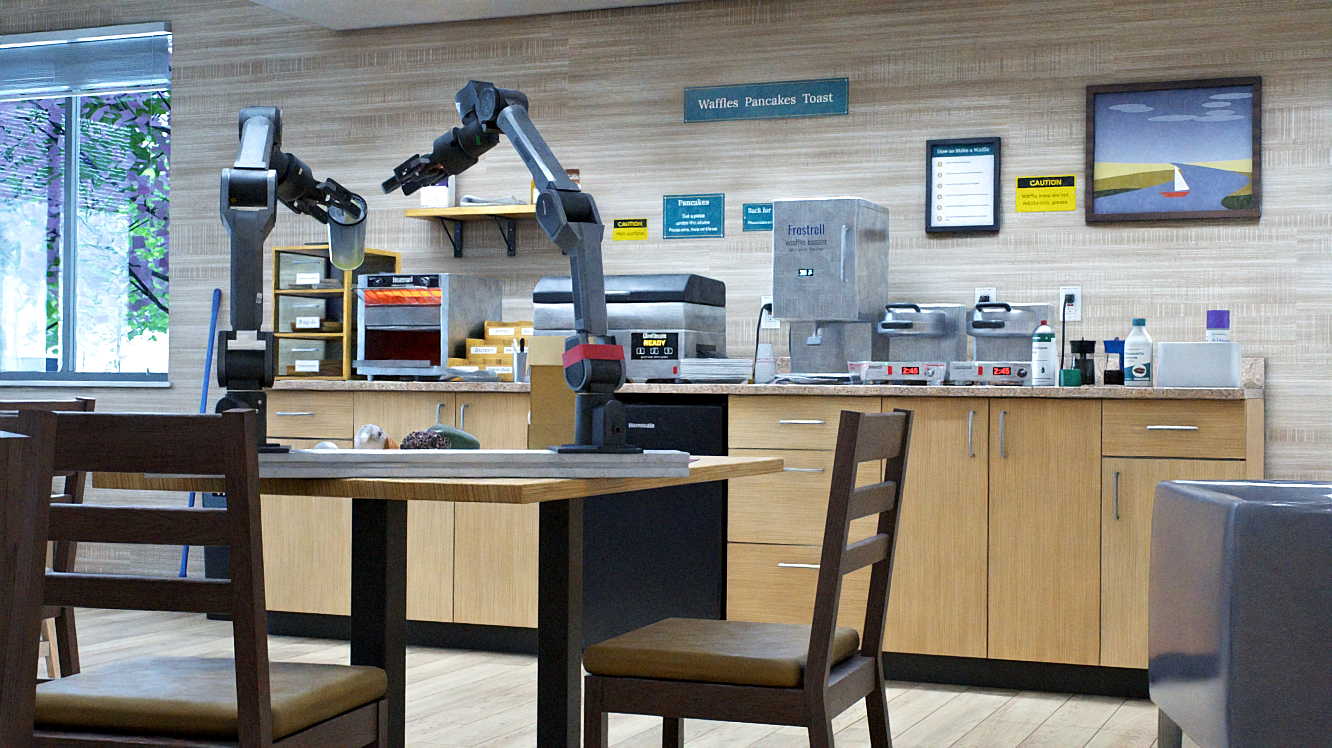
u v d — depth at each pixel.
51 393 7.500
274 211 2.754
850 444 2.810
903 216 6.088
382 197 6.887
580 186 6.561
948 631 5.282
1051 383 5.187
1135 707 5.006
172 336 7.263
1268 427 5.625
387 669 2.948
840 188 6.176
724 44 6.348
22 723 2.014
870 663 3.159
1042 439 5.181
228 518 2.301
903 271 6.086
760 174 6.290
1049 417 5.174
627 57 6.493
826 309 5.614
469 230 6.738
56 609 4.092
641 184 6.466
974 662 5.343
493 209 6.471
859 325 5.769
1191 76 5.727
